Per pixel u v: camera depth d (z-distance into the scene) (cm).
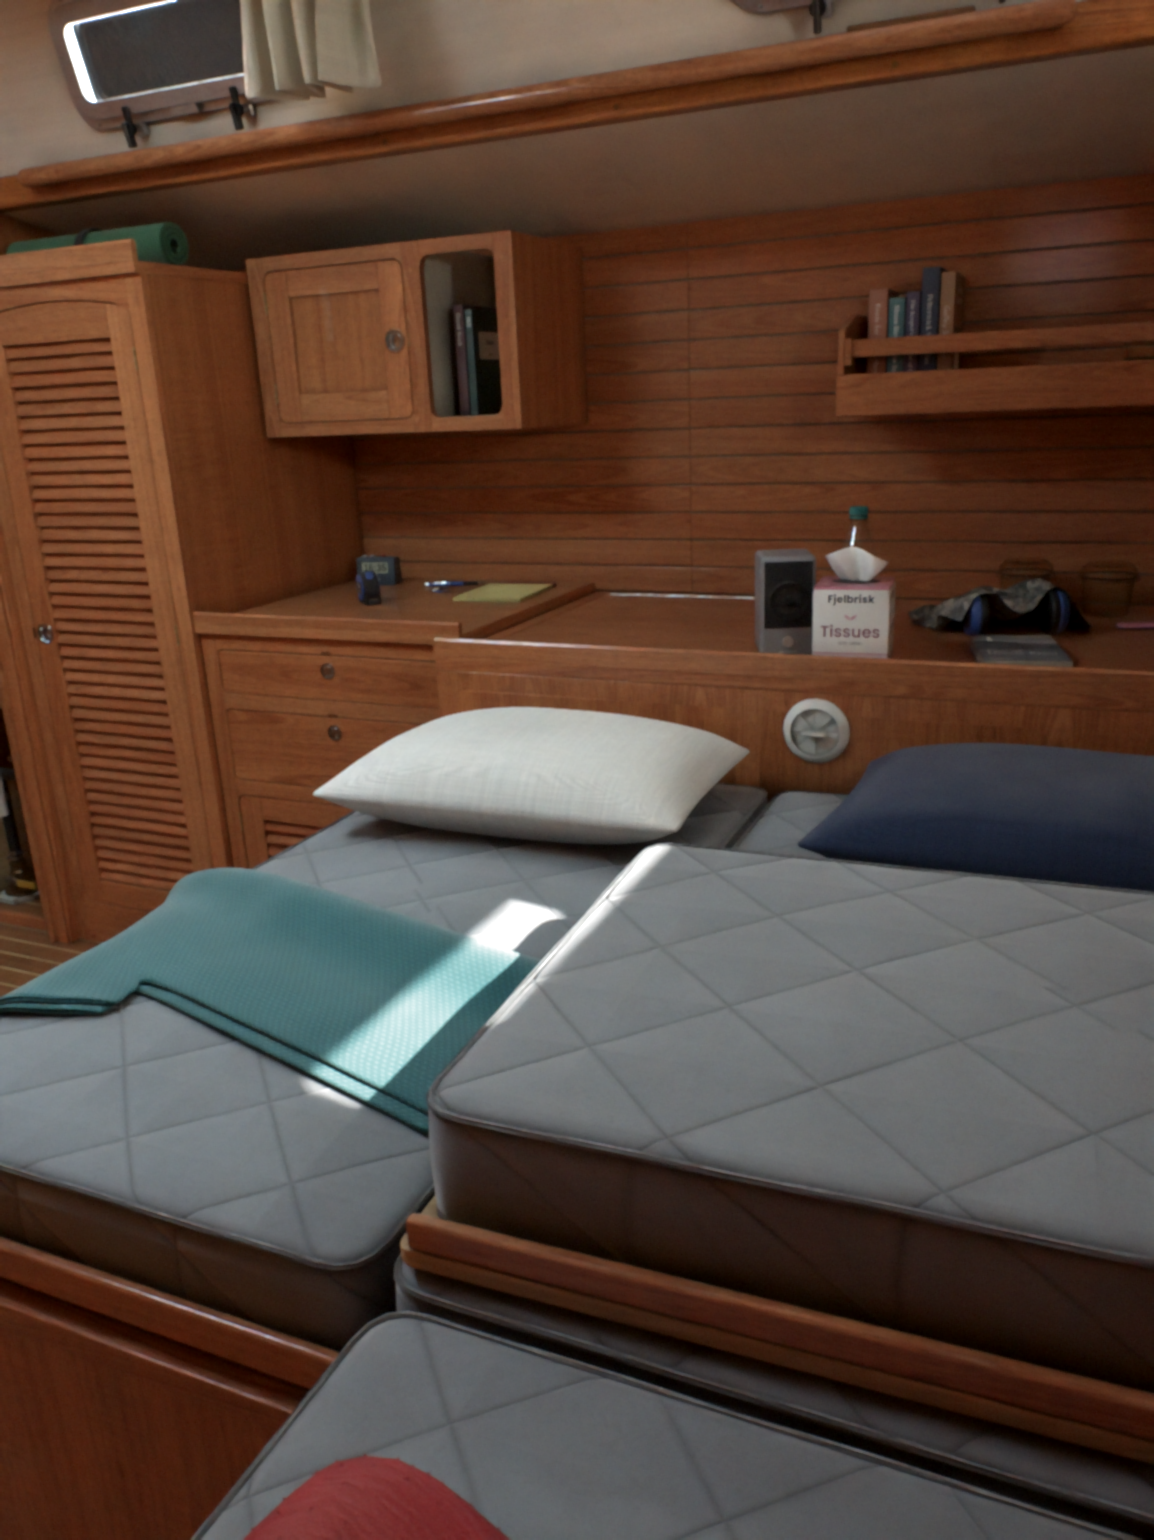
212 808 241.9
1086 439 211.5
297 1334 86.2
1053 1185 68.1
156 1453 97.8
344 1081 103.3
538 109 183.7
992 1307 66.7
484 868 149.9
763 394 232.3
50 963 259.6
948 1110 75.2
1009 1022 84.6
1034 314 209.0
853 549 178.8
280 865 155.5
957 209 209.0
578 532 257.3
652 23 172.4
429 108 185.7
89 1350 93.1
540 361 225.4
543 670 189.7
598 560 257.3
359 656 217.4
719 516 243.3
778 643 186.8
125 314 213.9
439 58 186.6
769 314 227.3
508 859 152.6
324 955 125.0
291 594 257.1
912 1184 69.0
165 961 126.2
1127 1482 63.7
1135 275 201.1
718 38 170.2
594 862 150.6
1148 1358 64.1
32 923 277.1
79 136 218.9
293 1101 101.6
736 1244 72.1
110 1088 105.1
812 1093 77.8
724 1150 72.8
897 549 230.7
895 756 152.8
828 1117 75.3
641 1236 74.8
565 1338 75.4
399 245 219.7
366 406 232.8
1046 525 218.5
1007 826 127.4
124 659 240.0
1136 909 102.6
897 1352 67.6
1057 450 214.0
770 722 176.4
